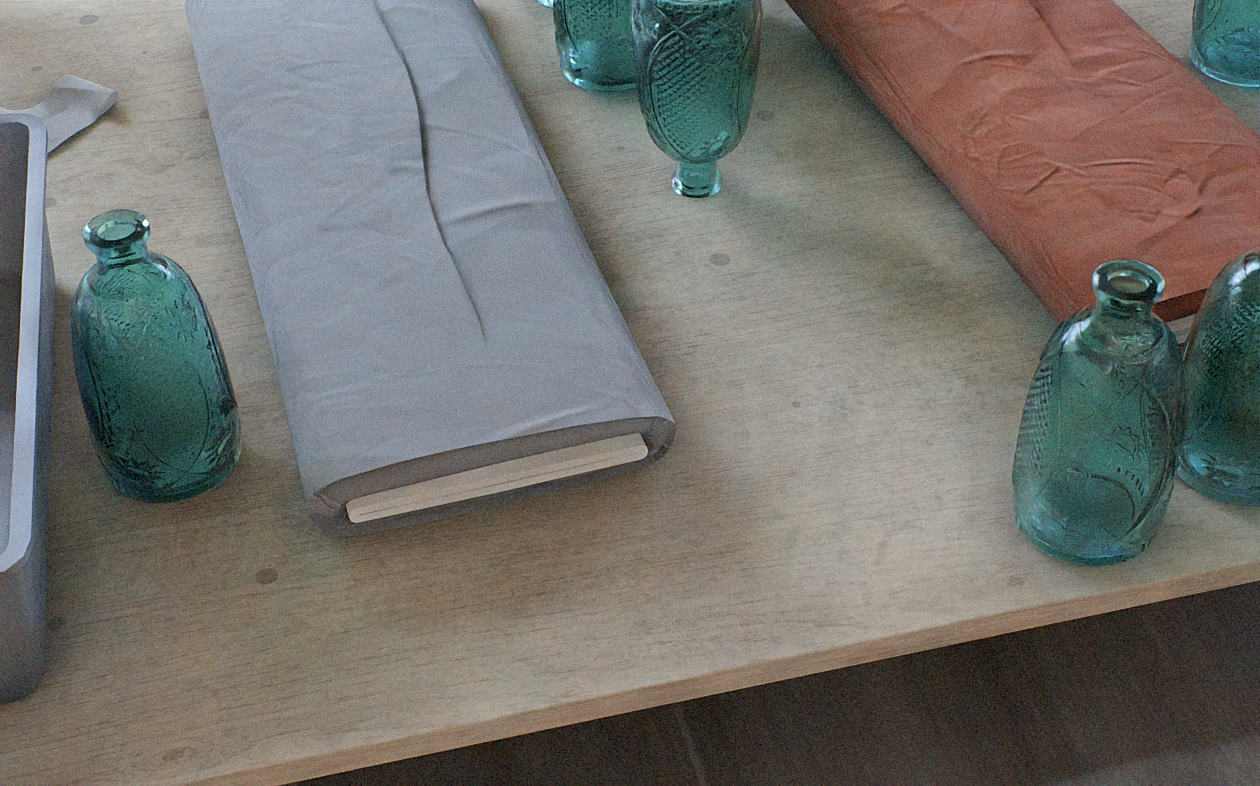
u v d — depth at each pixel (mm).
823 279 1205
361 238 1162
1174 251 1133
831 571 1017
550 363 1075
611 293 1200
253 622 1002
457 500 1036
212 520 1060
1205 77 1366
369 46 1327
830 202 1266
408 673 973
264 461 1094
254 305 1202
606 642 985
